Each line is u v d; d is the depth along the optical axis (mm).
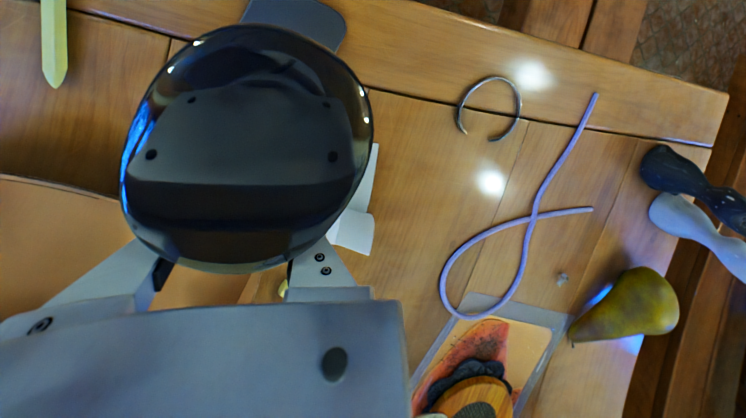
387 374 75
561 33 688
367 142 105
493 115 329
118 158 246
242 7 263
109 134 243
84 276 104
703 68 1457
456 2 1108
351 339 81
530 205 353
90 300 97
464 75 317
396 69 300
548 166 353
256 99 95
